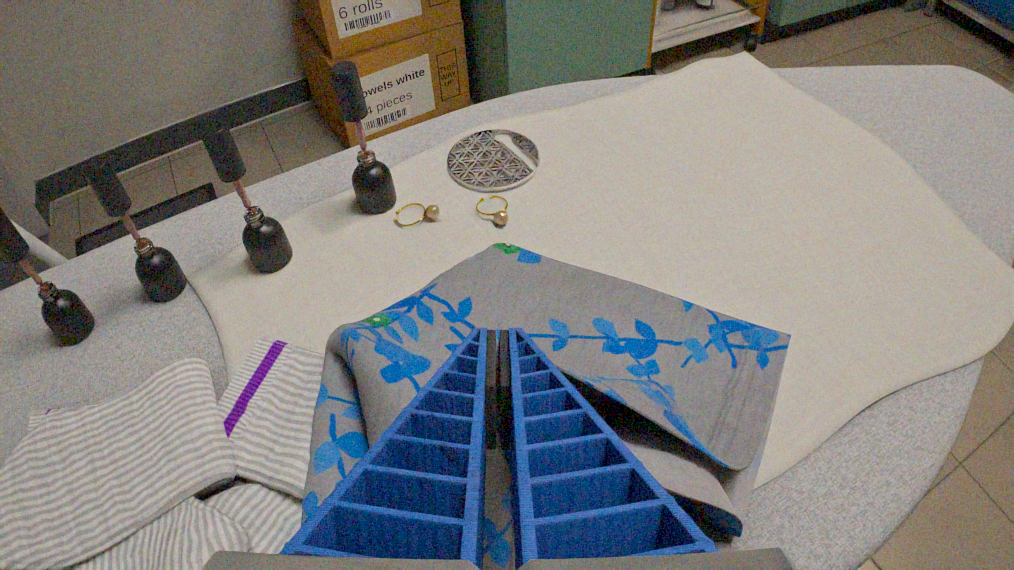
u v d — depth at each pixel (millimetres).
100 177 280
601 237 354
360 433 266
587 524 75
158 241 373
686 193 374
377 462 91
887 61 2063
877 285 322
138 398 282
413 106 1805
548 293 326
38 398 304
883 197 365
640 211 366
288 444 272
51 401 302
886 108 425
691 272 335
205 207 390
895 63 2055
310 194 391
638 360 297
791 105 426
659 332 309
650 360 298
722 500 205
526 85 1708
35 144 1662
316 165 409
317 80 1796
